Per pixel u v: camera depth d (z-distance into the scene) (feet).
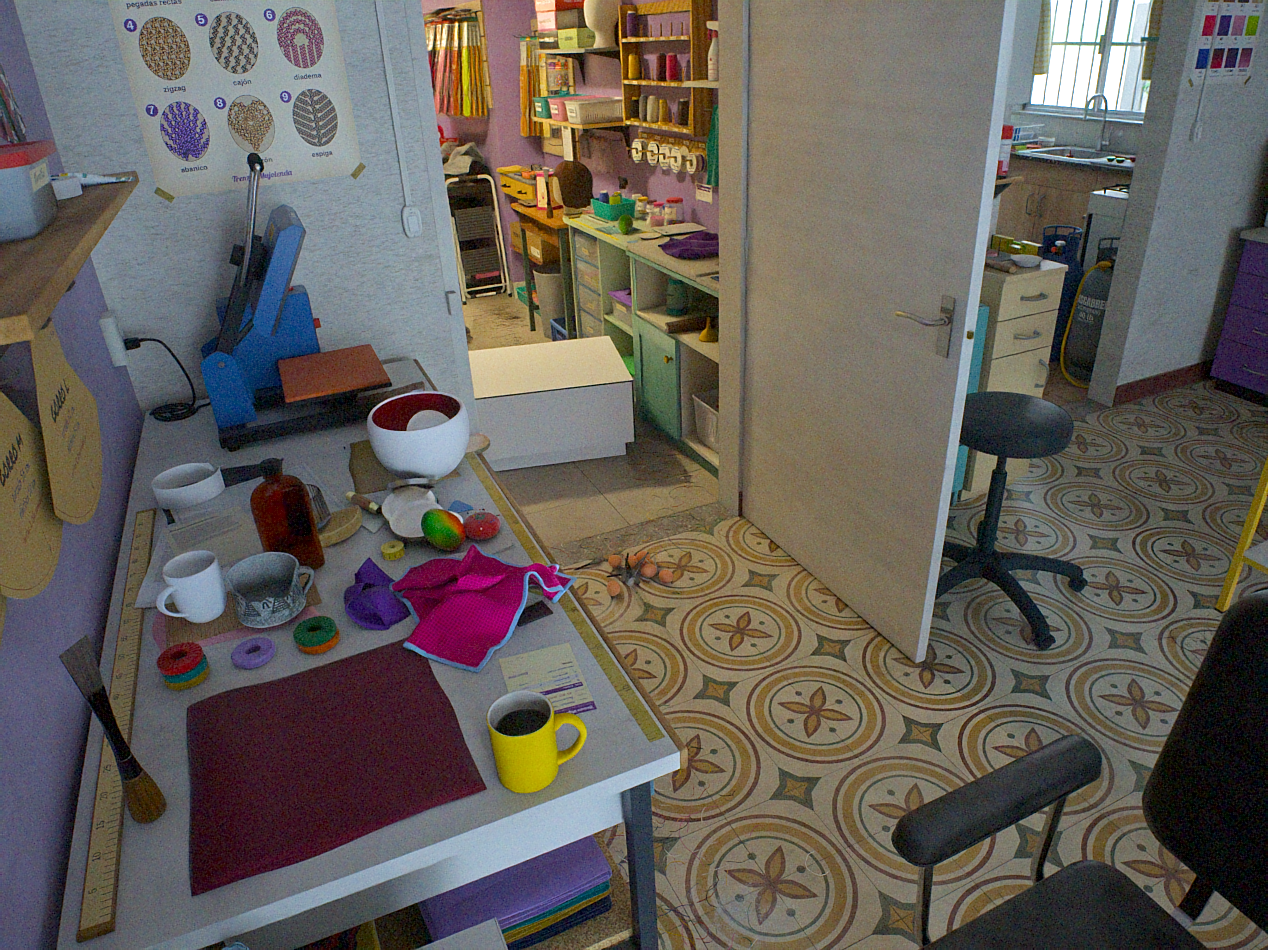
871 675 7.889
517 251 19.534
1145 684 7.550
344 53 6.699
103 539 4.946
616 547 10.086
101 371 5.980
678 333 11.365
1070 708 7.350
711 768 6.988
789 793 6.711
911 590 7.750
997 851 6.108
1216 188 11.891
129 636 4.201
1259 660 3.529
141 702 3.787
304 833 3.090
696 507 10.845
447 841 3.068
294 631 4.075
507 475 11.883
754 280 9.000
